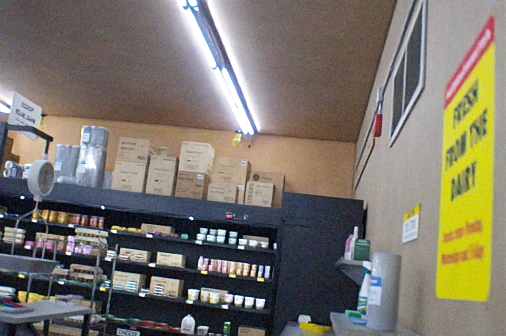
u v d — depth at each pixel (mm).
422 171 2180
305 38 4488
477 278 1276
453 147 1659
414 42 2669
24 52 5603
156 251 7365
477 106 1416
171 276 7274
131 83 6231
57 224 7107
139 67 5668
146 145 6914
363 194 5425
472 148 1433
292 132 7505
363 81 5278
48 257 7514
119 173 6878
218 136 7851
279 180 7096
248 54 4977
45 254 7527
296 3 3922
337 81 5369
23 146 8162
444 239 1670
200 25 4366
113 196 6795
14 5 4481
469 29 1569
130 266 7362
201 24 4235
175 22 4485
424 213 2054
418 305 1993
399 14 3485
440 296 1646
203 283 7209
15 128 2930
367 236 4508
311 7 3952
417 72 2510
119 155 6933
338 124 6842
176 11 4282
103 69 5861
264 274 7147
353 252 3348
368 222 4538
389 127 3558
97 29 4807
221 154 7791
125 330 6415
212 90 6133
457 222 1526
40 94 7143
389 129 3548
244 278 6663
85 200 6825
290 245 4753
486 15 1391
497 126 1230
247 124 7001
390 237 3005
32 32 5036
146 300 7245
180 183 6781
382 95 4154
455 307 1457
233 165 7233
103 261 7417
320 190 7533
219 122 7461
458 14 1731
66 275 4970
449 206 1644
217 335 6415
